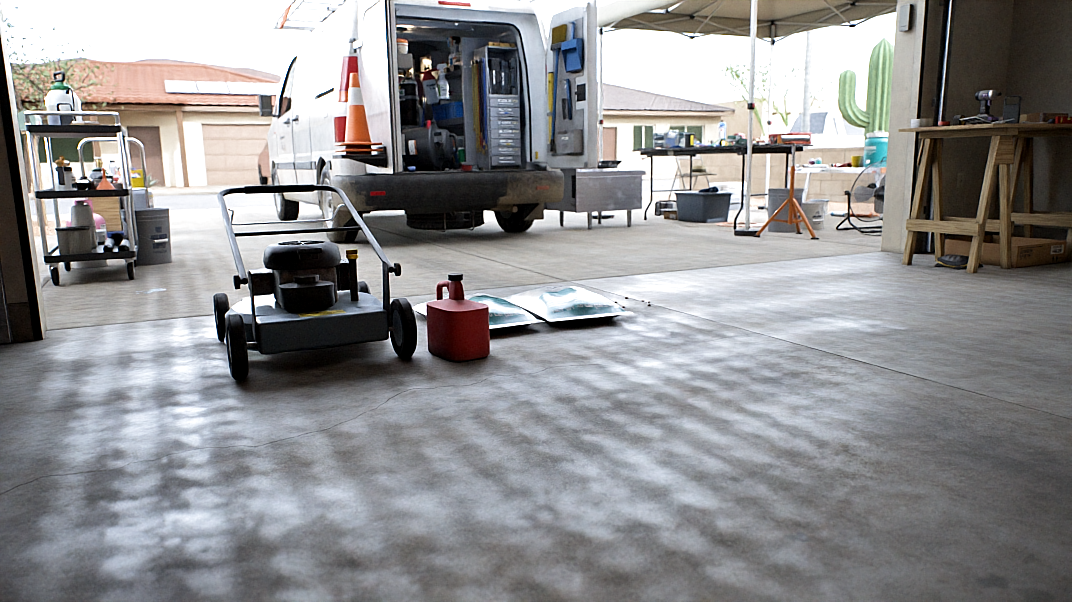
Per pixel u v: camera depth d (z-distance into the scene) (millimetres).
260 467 1647
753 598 1124
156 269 4898
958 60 4885
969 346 2567
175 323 3188
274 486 1548
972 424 1830
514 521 1377
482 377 2302
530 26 6131
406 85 7062
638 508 1419
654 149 7825
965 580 1164
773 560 1229
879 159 7561
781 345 2626
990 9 4941
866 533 1312
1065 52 4774
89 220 4707
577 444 1744
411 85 7072
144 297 3845
